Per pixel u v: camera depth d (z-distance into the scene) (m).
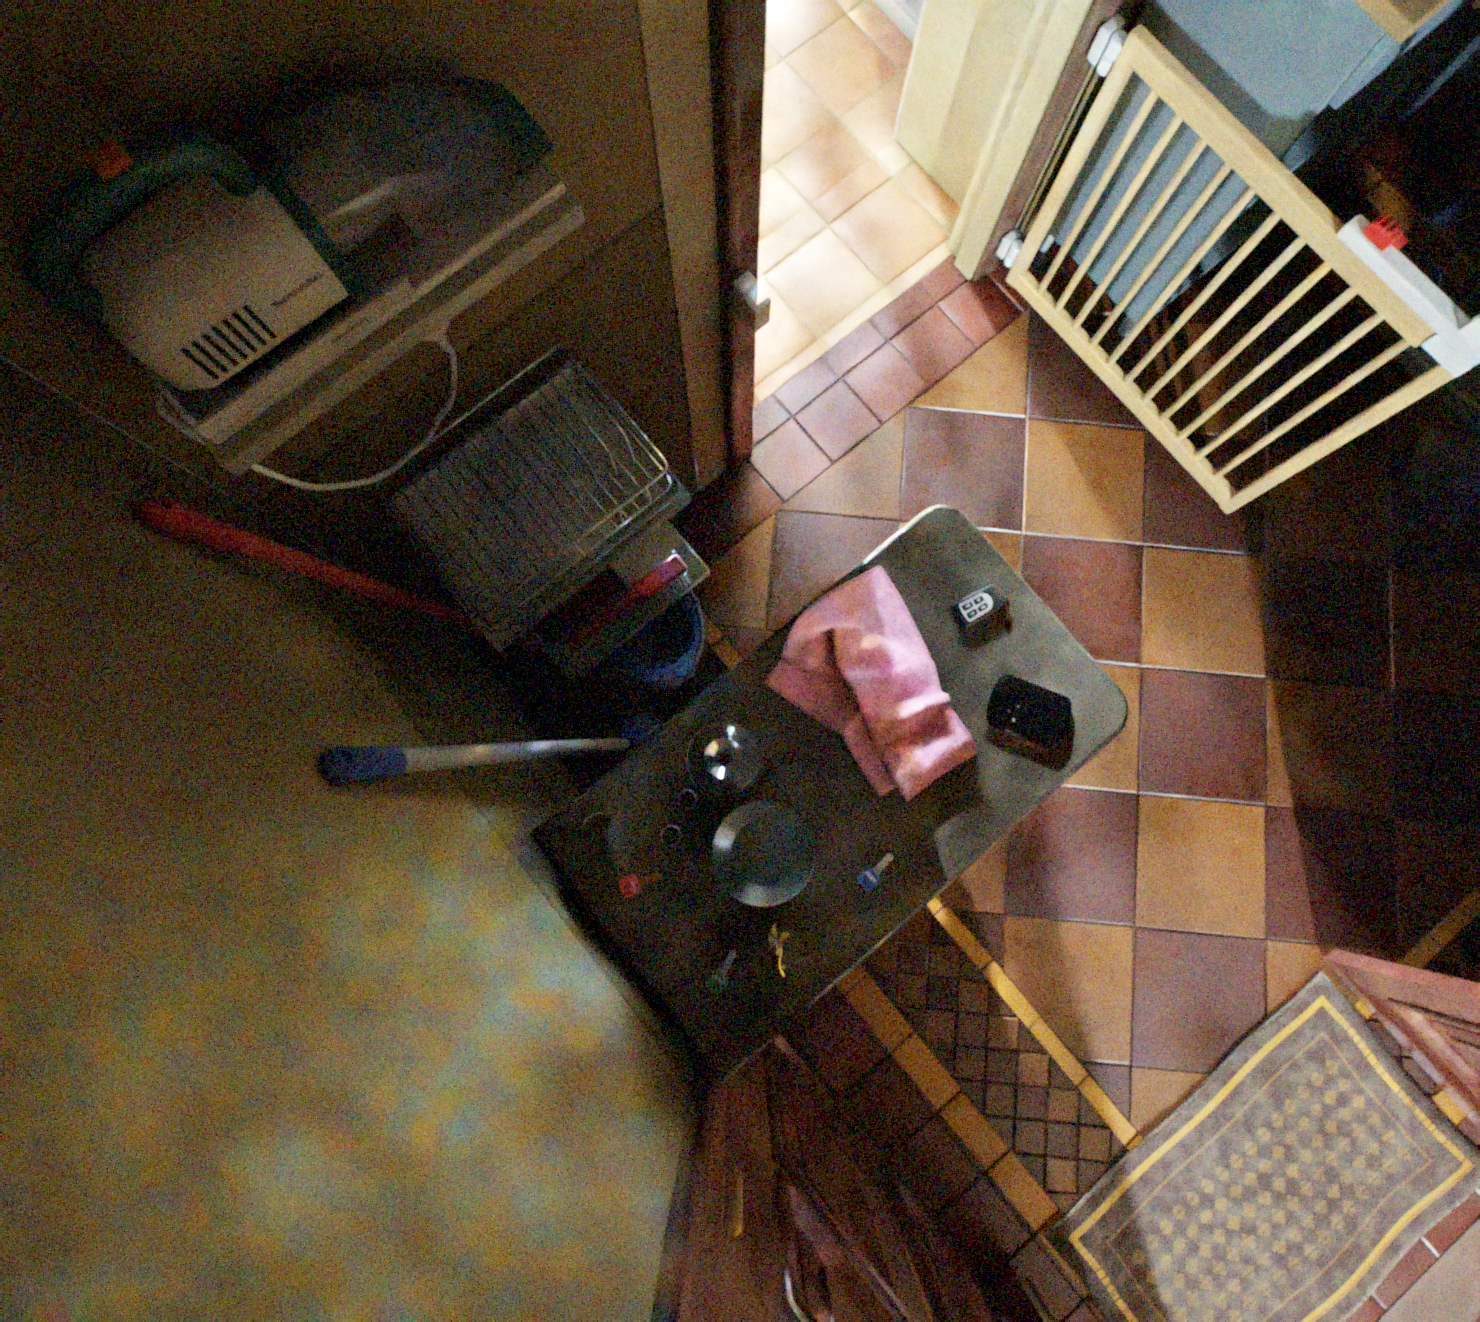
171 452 0.839
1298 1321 1.718
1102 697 0.981
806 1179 1.065
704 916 0.942
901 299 2.073
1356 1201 1.753
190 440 0.843
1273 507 1.994
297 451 0.959
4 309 0.632
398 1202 0.365
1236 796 1.888
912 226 2.104
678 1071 0.882
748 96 0.971
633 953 0.935
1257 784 1.892
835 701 0.977
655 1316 0.476
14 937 0.293
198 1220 0.277
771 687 0.980
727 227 1.147
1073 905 1.850
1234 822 1.879
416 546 1.126
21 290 0.629
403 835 0.677
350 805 0.626
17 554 0.470
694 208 1.094
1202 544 1.979
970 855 0.953
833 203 2.114
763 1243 0.739
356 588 0.946
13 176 0.570
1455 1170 1.763
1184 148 1.591
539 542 1.139
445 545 1.138
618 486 1.122
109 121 0.581
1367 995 1.772
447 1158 0.419
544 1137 0.522
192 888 0.395
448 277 0.699
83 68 0.549
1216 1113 1.778
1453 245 2.100
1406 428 2.025
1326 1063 1.794
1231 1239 1.740
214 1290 0.265
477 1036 0.541
